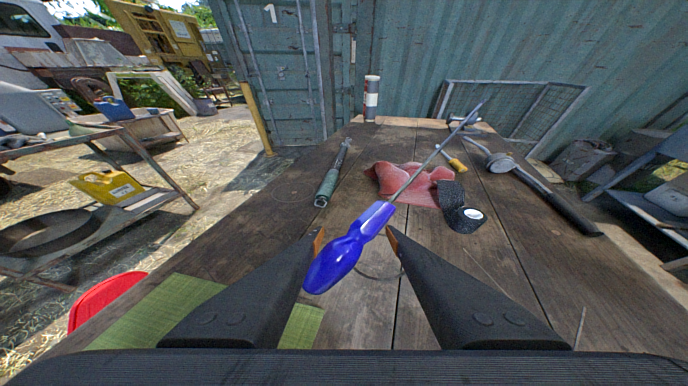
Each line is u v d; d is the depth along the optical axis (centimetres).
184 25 630.0
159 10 567.6
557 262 29.4
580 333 21.5
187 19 636.7
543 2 146.5
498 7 152.9
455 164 54.3
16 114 90.8
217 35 533.7
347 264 12.4
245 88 187.1
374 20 178.6
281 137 264.8
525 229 35.3
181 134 276.7
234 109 500.7
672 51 148.2
